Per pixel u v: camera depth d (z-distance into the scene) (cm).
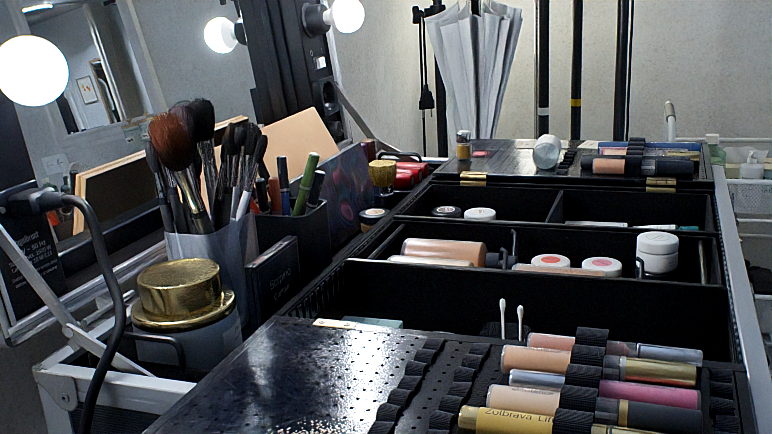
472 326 69.1
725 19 224.9
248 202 66.8
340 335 54.1
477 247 75.9
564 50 240.4
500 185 93.1
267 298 65.0
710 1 224.5
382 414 43.5
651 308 62.9
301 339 53.8
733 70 228.6
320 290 66.5
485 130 150.5
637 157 88.4
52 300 53.0
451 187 94.8
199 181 60.1
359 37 172.0
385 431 41.8
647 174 89.4
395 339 53.0
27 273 53.0
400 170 98.6
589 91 242.2
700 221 85.9
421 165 100.4
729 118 233.1
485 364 48.9
